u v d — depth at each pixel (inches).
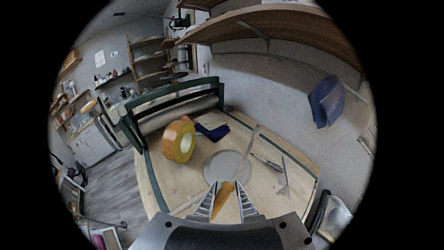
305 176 8.66
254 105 20.95
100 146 39.16
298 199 6.69
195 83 15.64
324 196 6.00
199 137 15.72
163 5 18.38
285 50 9.23
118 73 39.14
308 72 8.13
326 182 8.89
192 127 12.18
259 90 18.01
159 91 12.56
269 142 14.52
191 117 20.38
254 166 11.31
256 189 8.98
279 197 7.67
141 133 13.30
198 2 8.73
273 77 14.01
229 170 10.31
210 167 10.70
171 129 9.40
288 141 16.67
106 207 20.53
